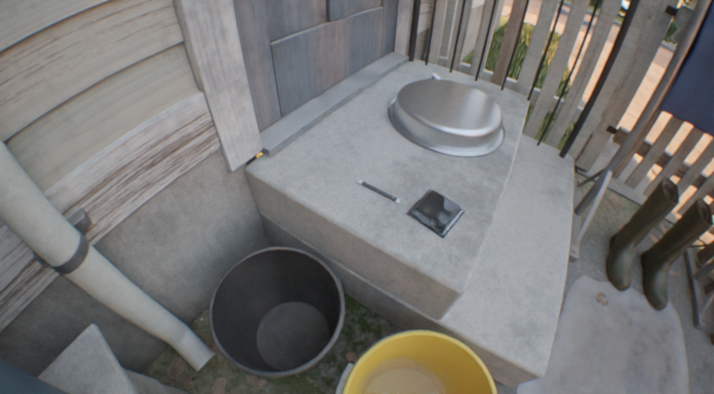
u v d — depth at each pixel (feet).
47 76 0.920
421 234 1.922
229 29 1.637
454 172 2.358
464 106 2.724
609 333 2.274
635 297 2.511
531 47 3.502
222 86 1.811
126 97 1.349
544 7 3.041
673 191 2.255
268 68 2.307
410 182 2.272
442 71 3.863
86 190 1.277
